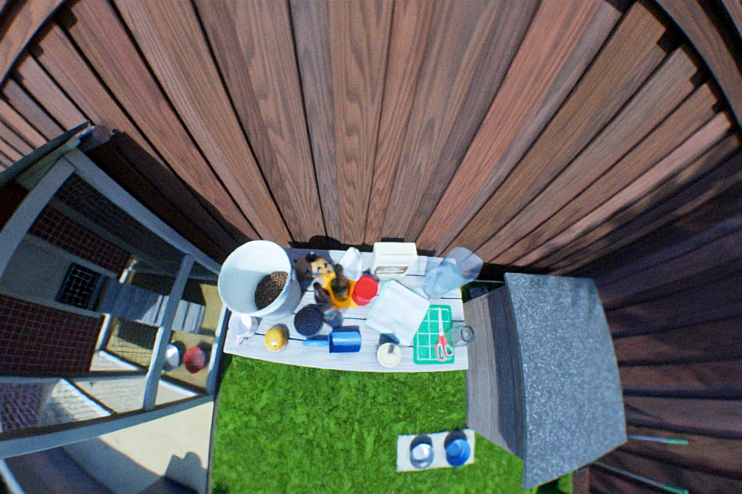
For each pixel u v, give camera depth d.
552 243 0.908
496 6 0.177
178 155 0.557
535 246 0.997
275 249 0.601
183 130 0.468
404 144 0.540
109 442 0.837
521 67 0.265
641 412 0.483
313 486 0.901
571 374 0.647
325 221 0.988
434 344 0.658
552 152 0.433
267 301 0.715
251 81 0.368
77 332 0.644
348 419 1.130
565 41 0.178
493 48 0.258
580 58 0.198
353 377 1.257
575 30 0.151
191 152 0.554
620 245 0.772
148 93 0.331
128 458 0.816
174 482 0.804
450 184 0.664
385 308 0.710
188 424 1.035
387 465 0.982
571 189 0.536
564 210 0.650
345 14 0.241
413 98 0.414
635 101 0.192
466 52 0.276
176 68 0.296
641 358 0.593
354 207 0.852
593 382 0.609
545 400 0.612
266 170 0.681
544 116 0.359
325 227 1.039
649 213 0.473
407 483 0.916
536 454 0.508
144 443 0.905
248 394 1.166
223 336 1.352
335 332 0.644
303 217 0.938
